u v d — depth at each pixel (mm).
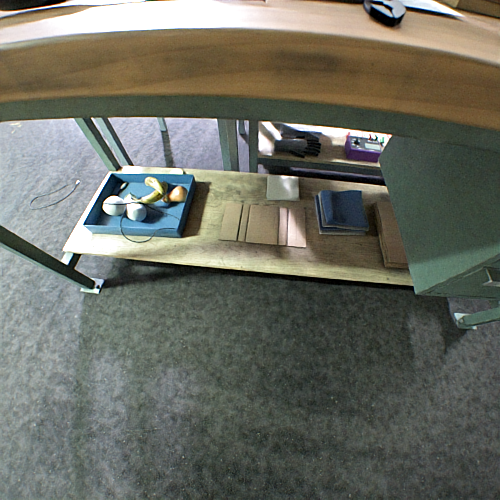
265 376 772
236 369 782
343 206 830
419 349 816
